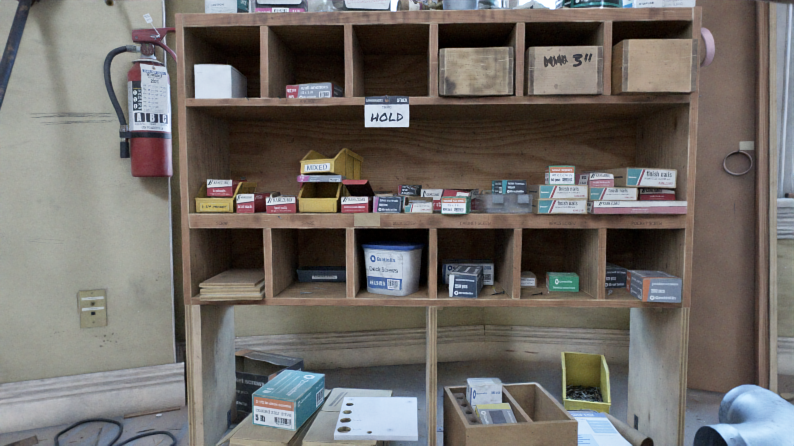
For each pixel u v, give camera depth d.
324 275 1.517
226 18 1.262
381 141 1.567
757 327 1.723
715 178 1.876
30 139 1.542
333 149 1.573
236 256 1.607
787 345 2.005
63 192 1.582
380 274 1.344
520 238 1.276
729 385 1.771
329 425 1.326
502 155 1.558
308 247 1.597
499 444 1.201
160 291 1.701
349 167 1.437
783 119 1.956
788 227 1.984
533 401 1.456
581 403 1.614
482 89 1.233
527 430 1.207
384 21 1.250
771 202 1.724
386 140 1.566
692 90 1.202
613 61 1.251
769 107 1.770
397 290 1.327
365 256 1.363
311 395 1.370
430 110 1.358
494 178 1.563
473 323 2.196
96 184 1.613
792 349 1.997
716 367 1.793
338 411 1.410
